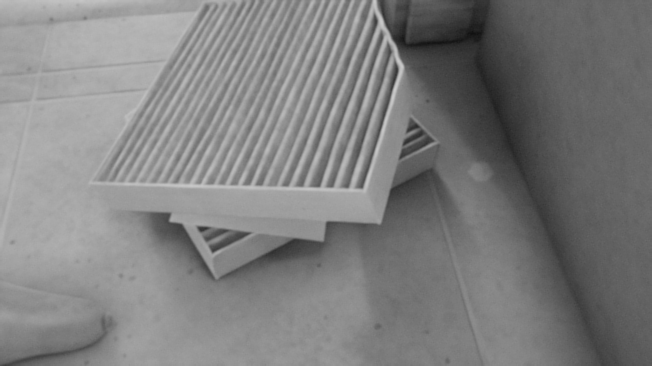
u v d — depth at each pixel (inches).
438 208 18.14
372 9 16.37
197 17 19.36
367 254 17.15
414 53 22.37
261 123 14.98
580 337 15.61
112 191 15.45
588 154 14.54
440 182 18.70
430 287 16.51
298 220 16.16
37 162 19.28
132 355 15.38
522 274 16.74
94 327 14.91
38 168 19.13
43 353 14.68
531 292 16.40
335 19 16.64
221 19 18.76
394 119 13.76
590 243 14.91
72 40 22.92
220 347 15.49
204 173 14.60
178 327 15.83
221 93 16.35
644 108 12.14
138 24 23.49
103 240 17.48
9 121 20.38
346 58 15.48
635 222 12.89
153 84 17.59
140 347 15.50
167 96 17.04
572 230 15.78
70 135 19.98
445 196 18.38
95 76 21.70
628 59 12.50
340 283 16.60
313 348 15.47
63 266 16.96
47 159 19.35
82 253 17.22
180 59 18.06
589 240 14.95
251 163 14.05
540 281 16.60
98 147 19.65
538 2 16.30
